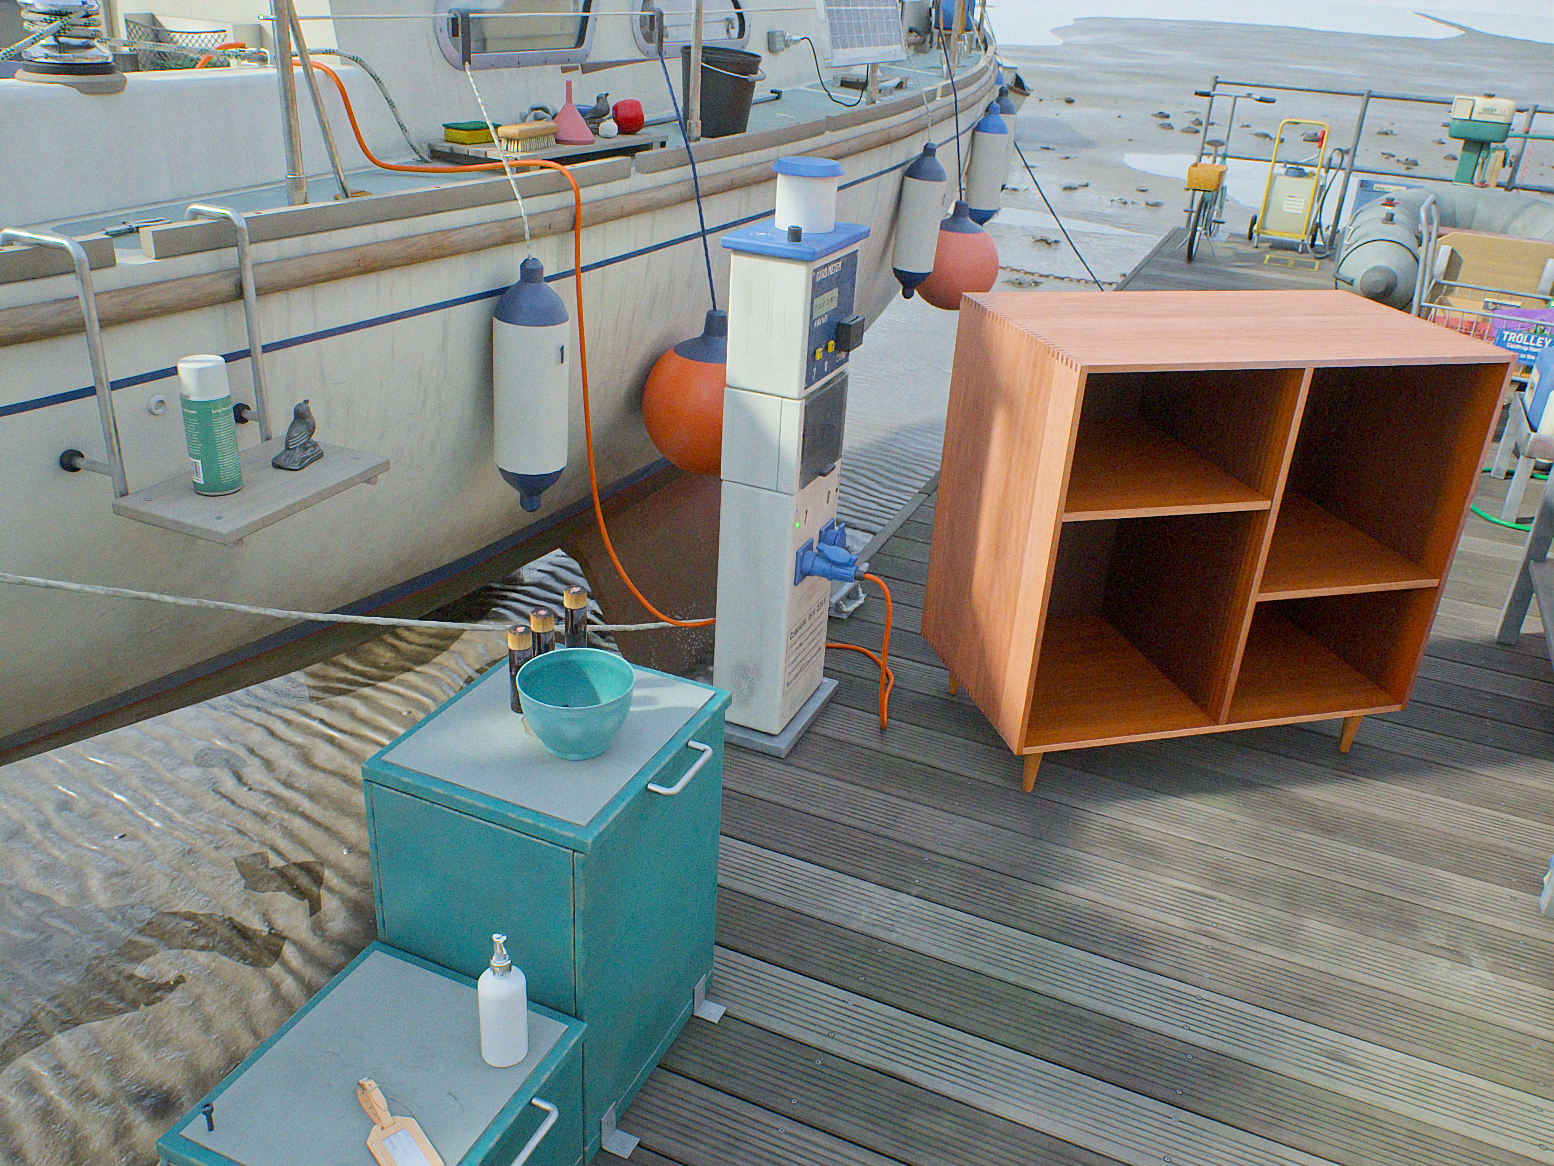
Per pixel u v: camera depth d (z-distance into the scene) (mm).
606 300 2802
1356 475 3027
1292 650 3146
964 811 2730
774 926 2366
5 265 1671
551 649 1881
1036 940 2377
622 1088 1932
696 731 1857
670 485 4882
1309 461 3182
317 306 2111
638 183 2776
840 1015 2176
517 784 1700
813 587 2882
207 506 1789
